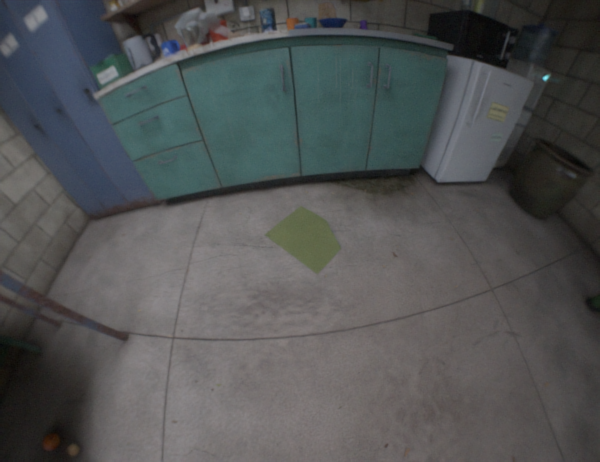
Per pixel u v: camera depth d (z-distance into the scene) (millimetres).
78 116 718
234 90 780
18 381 448
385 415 464
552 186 674
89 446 352
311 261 906
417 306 700
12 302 466
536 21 501
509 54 540
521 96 602
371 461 369
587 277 512
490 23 466
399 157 1115
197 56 642
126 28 667
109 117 736
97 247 1135
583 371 286
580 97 485
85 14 434
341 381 567
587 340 344
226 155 1048
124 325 743
